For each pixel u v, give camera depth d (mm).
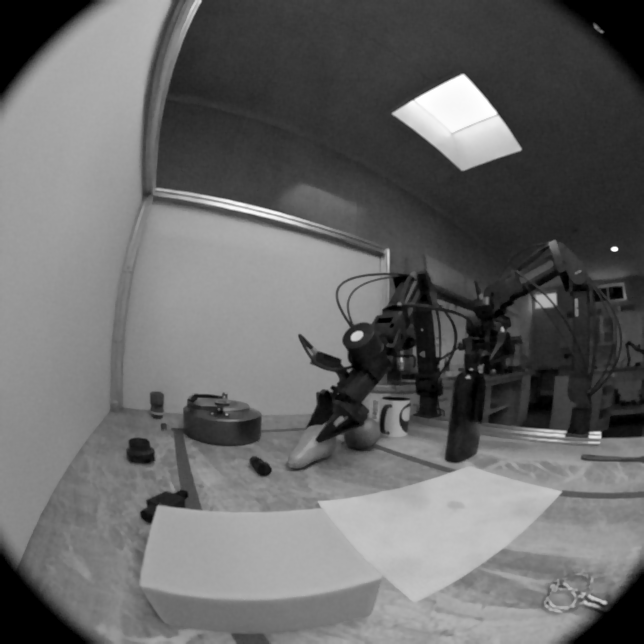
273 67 1280
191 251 740
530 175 2042
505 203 2730
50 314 196
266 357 850
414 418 841
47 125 64
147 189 607
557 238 3145
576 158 1422
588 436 353
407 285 648
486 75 1046
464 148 2291
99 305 423
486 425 651
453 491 325
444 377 2007
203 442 494
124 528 152
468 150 2250
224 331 785
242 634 73
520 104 1184
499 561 140
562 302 5121
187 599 70
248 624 78
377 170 2583
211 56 1048
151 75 223
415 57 1092
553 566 91
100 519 143
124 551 118
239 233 825
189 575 91
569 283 453
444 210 3234
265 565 121
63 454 196
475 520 232
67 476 179
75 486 171
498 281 614
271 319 868
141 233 634
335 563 131
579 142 1193
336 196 2258
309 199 2096
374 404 834
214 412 516
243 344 814
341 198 2289
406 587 138
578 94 666
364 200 2450
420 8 601
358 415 450
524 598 70
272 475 390
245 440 524
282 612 88
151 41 129
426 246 2961
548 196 2261
